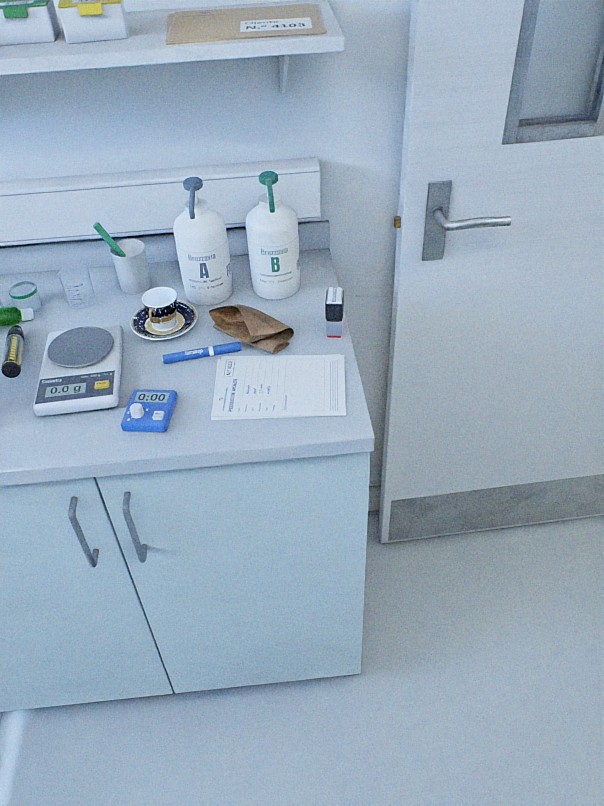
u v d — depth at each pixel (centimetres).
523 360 153.8
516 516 193.8
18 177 128.3
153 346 120.8
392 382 153.4
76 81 118.0
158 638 138.9
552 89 126.2
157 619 134.0
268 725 159.8
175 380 113.8
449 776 150.3
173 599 129.8
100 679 148.2
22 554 116.3
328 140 128.9
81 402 106.7
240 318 124.9
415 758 153.3
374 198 137.7
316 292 131.2
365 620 178.5
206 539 118.1
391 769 151.8
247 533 118.0
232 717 161.5
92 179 126.8
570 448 176.7
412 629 176.1
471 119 115.2
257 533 118.3
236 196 129.4
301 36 97.2
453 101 112.8
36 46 98.7
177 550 119.5
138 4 111.0
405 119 116.8
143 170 128.8
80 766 154.9
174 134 125.5
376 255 146.6
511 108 114.5
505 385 158.4
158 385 113.1
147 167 129.2
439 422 164.0
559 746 154.0
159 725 160.8
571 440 174.6
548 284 140.4
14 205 126.7
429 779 150.0
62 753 157.1
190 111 123.0
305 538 120.5
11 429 106.8
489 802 146.3
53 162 127.0
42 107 120.3
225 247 124.1
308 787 149.8
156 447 102.7
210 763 154.2
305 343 119.7
